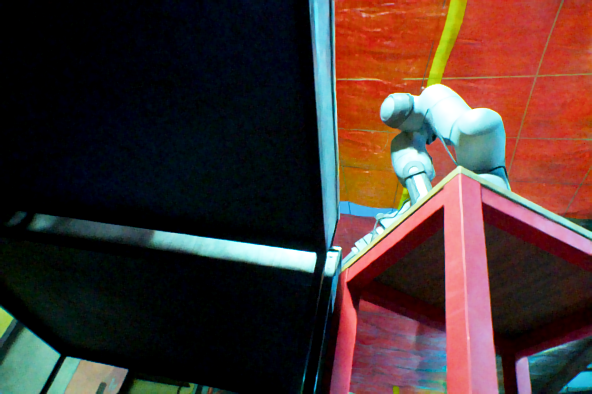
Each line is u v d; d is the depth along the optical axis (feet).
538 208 2.333
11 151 3.101
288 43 1.981
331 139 2.628
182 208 3.167
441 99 3.909
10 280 4.859
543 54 7.712
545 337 3.097
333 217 3.123
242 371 5.475
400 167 4.246
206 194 2.977
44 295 4.982
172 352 5.520
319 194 2.569
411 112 4.243
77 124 2.725
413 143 4.350
